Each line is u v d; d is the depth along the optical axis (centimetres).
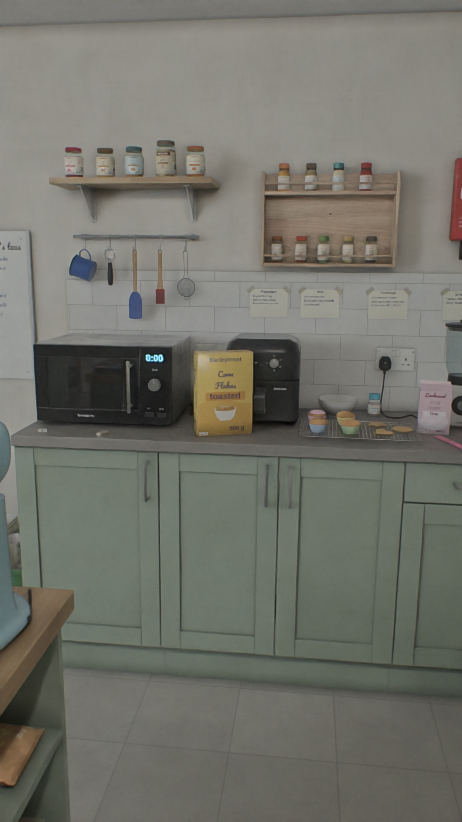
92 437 224.6
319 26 243.9
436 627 226.0
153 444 221.3
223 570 230.8
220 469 222.5
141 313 266.4
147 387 234.7
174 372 239.0
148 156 260.5
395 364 264.5
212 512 226.8
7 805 105.8
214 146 256.8
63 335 263.8
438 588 223.0
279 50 247.1
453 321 259.3
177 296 269.8
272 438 225.4
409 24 240.4
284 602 229.8
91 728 219.5
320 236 253.4
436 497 215.9
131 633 239.3
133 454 225.0
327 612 229.5
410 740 215.3
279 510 223.1
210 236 264.0
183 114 255.7
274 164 255.6
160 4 233.6
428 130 246.9
